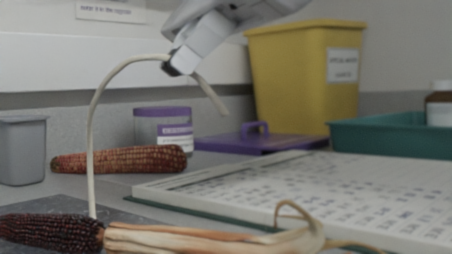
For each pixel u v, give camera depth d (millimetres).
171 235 287
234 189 467
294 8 250
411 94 969
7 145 589
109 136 860
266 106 1021
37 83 739
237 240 261
